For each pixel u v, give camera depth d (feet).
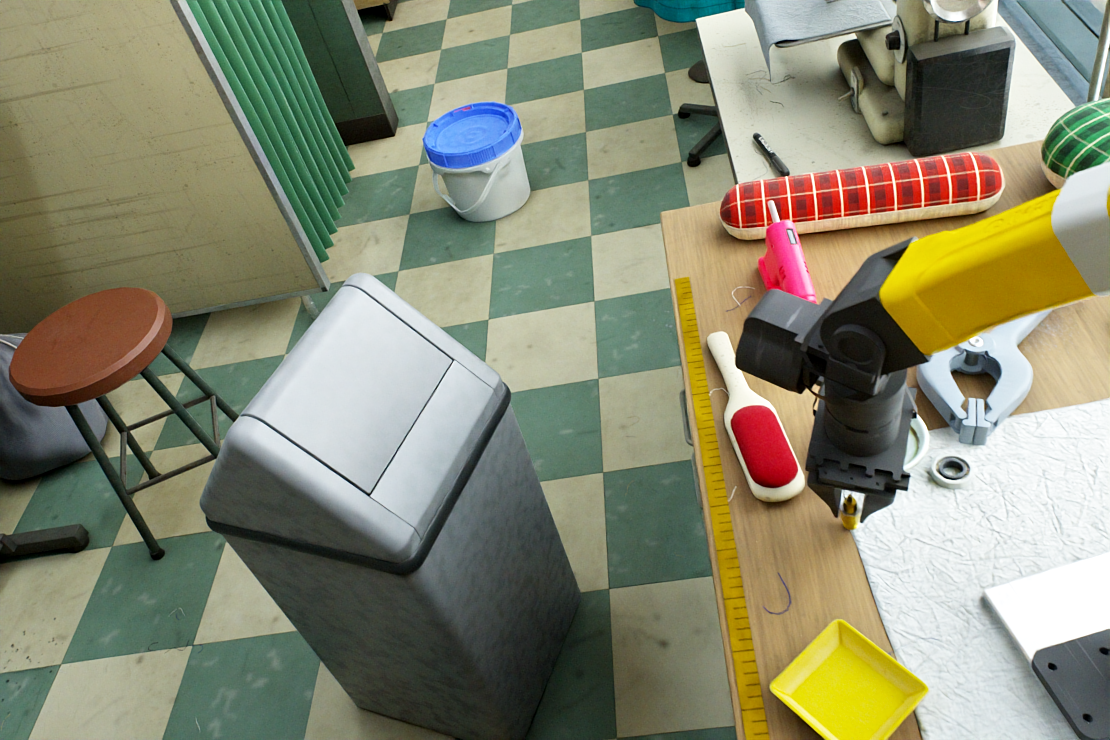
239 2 8.135
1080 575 2.474
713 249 3.841
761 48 5.532
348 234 10.113
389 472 4.205
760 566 2.730
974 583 2.553
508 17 13.360
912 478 2.835
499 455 4.844
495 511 4.871
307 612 5.038
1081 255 1.611
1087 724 2.183
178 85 7.322
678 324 3.560
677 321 3.575
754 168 4.997
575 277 8.713
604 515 6.655
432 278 9.195
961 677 2.381
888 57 4.840
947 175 3.549
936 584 2.574
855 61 5.246
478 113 9.757
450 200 9.693
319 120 9.446
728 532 2.833
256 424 3.956
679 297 3.665
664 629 5.914
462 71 12.420
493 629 5.002
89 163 7.795
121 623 6.915
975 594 2.530
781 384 2.316
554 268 8.884
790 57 5.763
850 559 2.685
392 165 11.002
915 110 4.555
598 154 10.191
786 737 2.367
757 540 2.796
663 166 9.741
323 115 9.663
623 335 7.988
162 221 8.193
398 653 4.977
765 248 3.773
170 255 8.446
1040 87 4.952
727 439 3.100
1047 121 4.728
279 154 8.382
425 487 4.275
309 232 8.732
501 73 12.129
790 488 2.845
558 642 5.873
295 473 3.975
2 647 7.002
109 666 6.661
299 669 6.293
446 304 8.843
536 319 8.395
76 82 7.306
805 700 2.405
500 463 4.864
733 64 5.858
